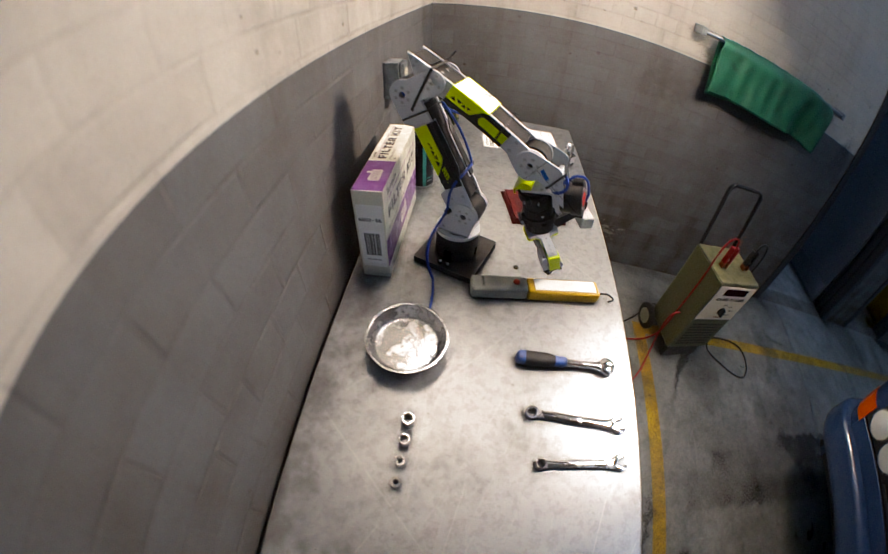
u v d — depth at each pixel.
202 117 0.254
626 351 0.662
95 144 0.155
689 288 1.401
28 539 0.113
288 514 0.493
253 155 0.354
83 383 0.182
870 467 0.575
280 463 0.547
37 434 0.138
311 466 0.539
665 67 1.061
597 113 1.357
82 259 0.171
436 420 0.587
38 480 0.134
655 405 1.532
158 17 0.155
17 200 0.108
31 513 0.122
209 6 0.198
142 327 0.242
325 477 0.530
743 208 1.479
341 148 0.606
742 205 1.467
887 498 0.445
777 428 1.397
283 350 0.525
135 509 0.230
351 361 0.650
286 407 0.556
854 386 1.487
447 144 0.580
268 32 0.296
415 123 0.559
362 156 0.730
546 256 0.634
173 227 0.260
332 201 0.620
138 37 0.148
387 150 0.673
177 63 0.198
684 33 0.896
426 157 0.881
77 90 0.122
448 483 0.528
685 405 1.523
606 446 0.554
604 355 0.657
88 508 0.176
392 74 0.730
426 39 1.119
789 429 1.382
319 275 0.624
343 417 0.589
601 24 1.003
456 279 0.763
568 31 1.073
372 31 0.593
